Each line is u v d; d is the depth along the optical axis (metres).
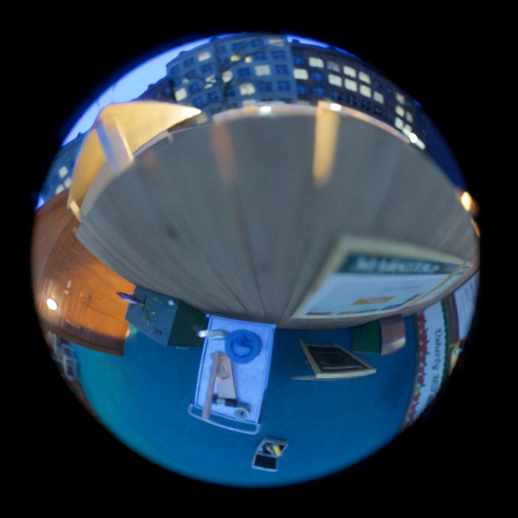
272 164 0.112
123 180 0.117
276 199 0.148
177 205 0.168
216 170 0.123
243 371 0.642
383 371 0.794
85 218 0.190
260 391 0.552
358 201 0.121
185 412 0.830
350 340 1.239
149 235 0.241
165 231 0.222
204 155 0.107
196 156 0.107
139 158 0.095
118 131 0.092
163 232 0.225
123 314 1.558
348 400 0.740
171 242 0.252
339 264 0.214
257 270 0.301
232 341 0.627
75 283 0.628
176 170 0.120
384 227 0.135
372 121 0.870
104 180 0.210
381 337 0.700
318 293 0.341
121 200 0.153
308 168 0.108
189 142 0.092
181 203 0.165
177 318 0.801
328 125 0.067
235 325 0.827
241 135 0.089
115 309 1.394
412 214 0.094
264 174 0.123
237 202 0.160
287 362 1.255
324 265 0.233
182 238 0.235
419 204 0.076
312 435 0.516
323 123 0.065
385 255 0.166
